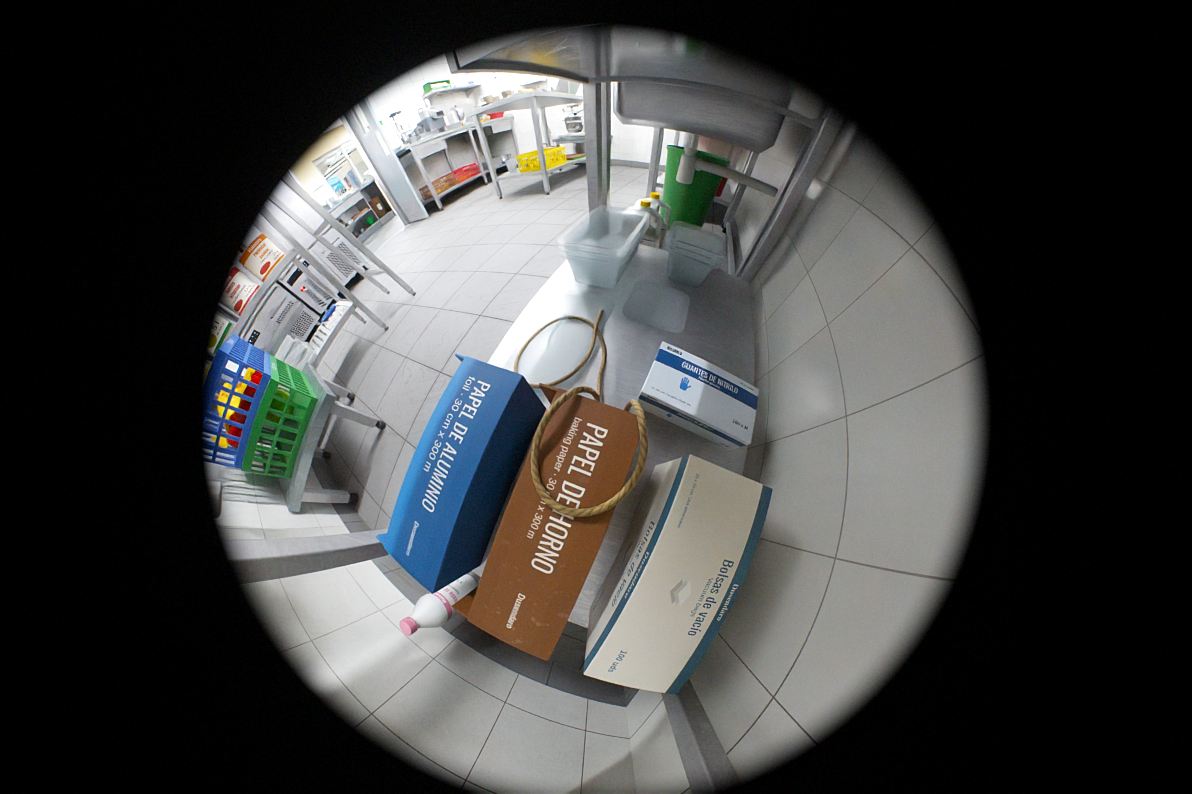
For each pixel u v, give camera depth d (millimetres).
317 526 296
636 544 251
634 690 285
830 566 129
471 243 1014
